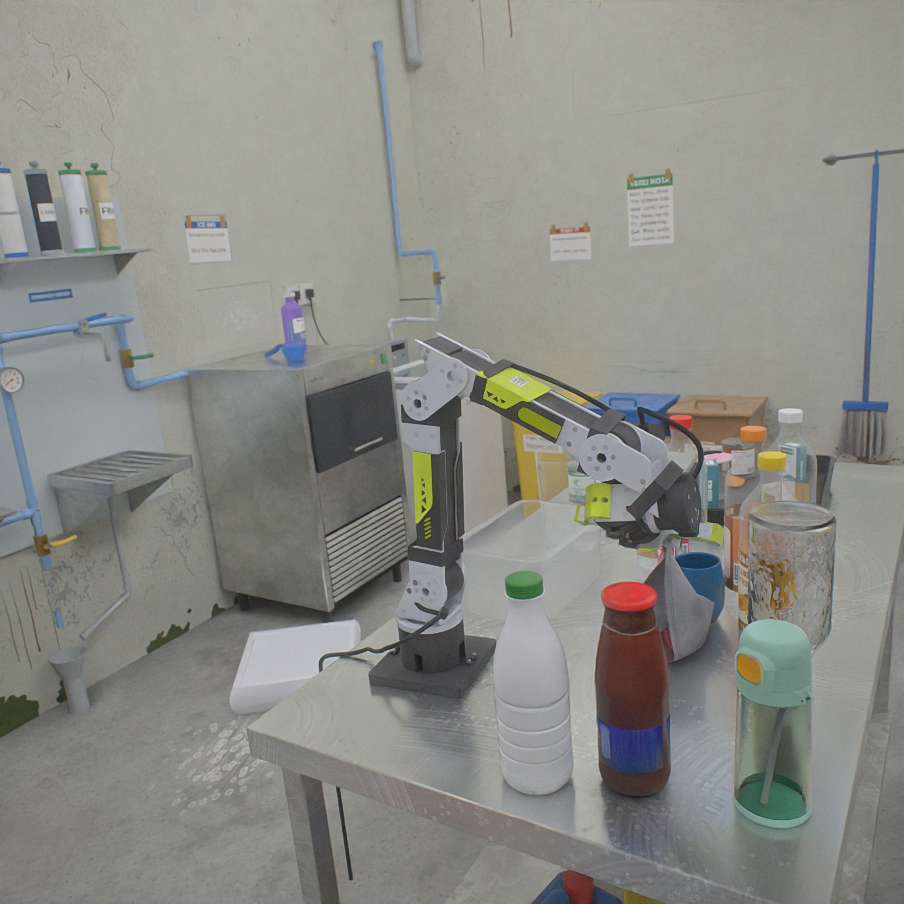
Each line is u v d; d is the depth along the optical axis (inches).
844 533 59.52
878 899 66.20
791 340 139.65
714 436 136.06
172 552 121.49
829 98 127.32
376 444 124.11
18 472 100.05
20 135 98.10
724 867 30.33
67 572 107.11
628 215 148.39
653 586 44.61
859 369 135.36
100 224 103.95
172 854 78.31
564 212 154.51
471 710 41.73
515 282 163.69
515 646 33.51
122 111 109.62
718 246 141.74
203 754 93.57
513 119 154.83
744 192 137.27
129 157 110.98
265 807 83.73
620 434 36.49
